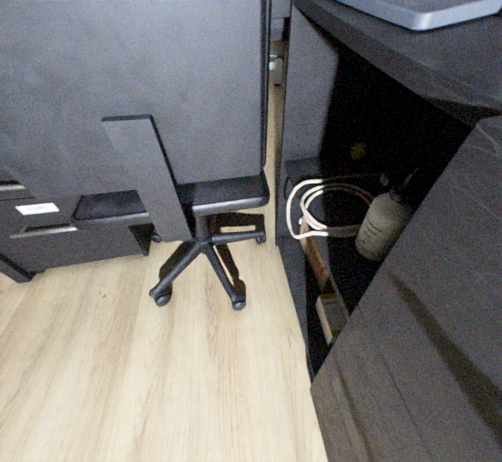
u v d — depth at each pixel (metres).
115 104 0.316
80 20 0.259
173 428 0.651
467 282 0.167
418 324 0.215
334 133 0.690
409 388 0.242
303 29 0.516
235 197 0.544
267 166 1.388
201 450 0.623
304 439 0.628
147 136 0.336
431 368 0.210
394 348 0.253
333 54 0.556
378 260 0.478
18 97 0.301
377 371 0.293
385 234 0.428
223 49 0.290
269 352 0.750
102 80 0.296
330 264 0.482
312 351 0.695
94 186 0.402
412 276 0.213
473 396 0.179
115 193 0.550
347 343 0.365
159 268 0.961
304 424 0.645
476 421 0.181
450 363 0.191
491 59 0.198
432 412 0.219
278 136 1.602
